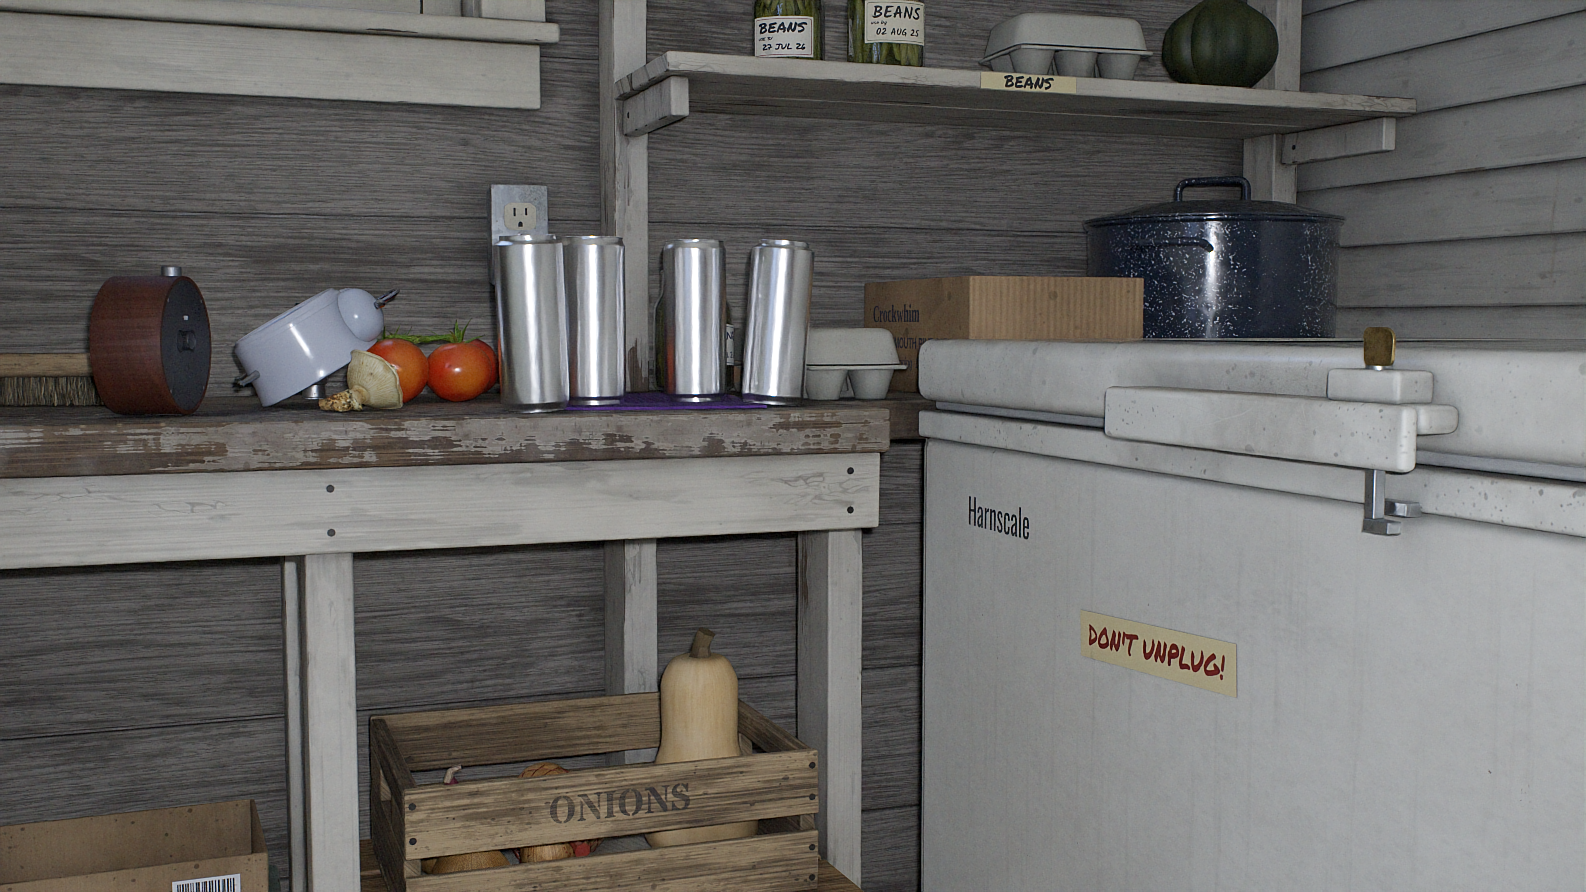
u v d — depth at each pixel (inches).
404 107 66.82
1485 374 33.14
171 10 62.27
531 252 51.05
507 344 51.68
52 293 62.67
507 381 51.93
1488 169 69.14
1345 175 77.23
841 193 74.11
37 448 45.37
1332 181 78.08
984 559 55.10
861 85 62.22
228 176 64.60
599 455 51.19
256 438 47.44
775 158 72.82
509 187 67.02
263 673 66.60
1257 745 41.08
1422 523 35.37
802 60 60.47
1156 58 79.47
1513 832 33.09
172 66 62.98
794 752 56.92
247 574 66.06
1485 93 68.72
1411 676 35.76
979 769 55.93
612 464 52.42
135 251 63.61
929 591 59.35
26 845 58.41
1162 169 80.18
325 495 49.27
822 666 62.95
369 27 64.97
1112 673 47.54
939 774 59.00
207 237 64.51
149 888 53.76
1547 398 31.63
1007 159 77.05
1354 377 35.33
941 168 75.84
